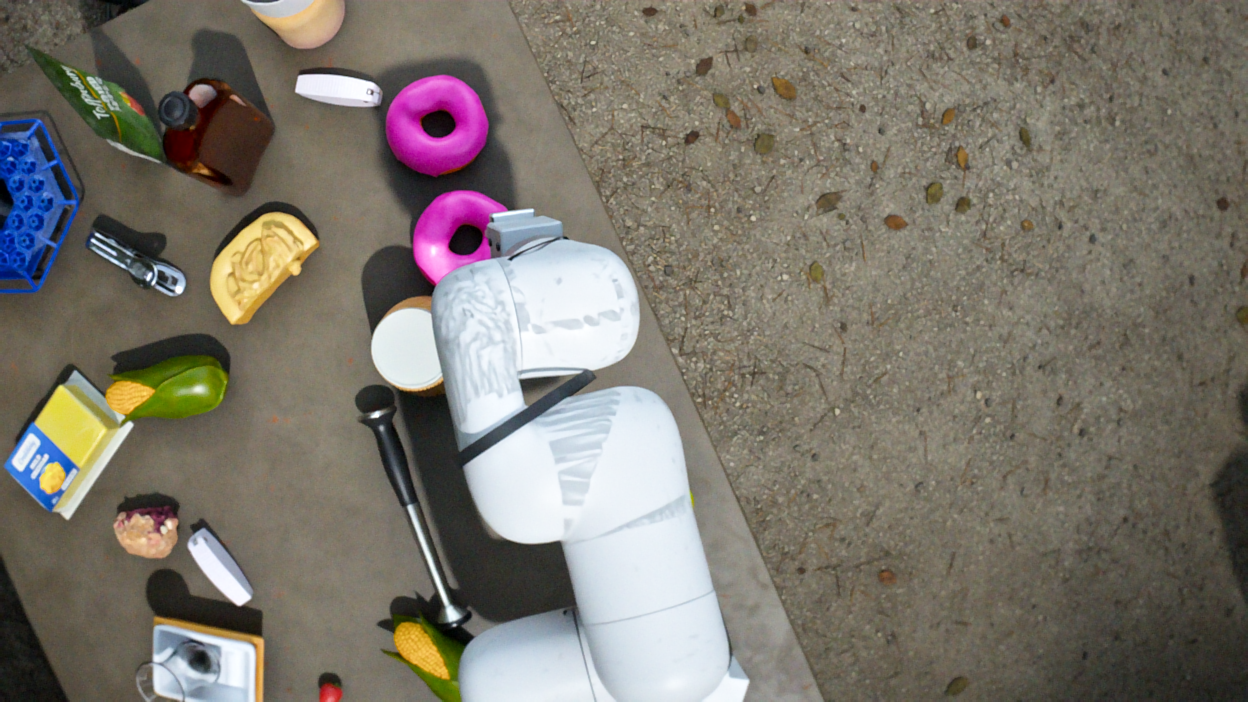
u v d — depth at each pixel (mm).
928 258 1823
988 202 1843
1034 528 1664
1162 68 1889
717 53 1947
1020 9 1940
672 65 1945
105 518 878
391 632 842
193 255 941
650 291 1840
